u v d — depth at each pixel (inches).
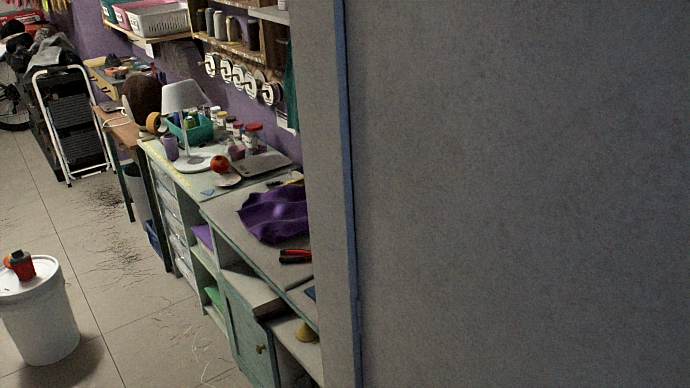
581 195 23.42
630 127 20.63
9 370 96.19
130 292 114.42
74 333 99.80
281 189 76.08
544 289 26.93
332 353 50.71
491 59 25.14
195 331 102.74
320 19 34.67
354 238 41.62
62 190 159.32
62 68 152.71
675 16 18.11
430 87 29.16
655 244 21.29
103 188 158.92
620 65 20.20
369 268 41.05
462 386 35.68
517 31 23.48
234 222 71.74
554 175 24.26
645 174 20.73
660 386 23.13
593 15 20.45
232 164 88.29
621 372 24.61
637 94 20.01
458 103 27.80
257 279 80.01
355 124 36.39
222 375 92.66
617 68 20.33
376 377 46.05
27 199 155.36
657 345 22.63
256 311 71.40
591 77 21.31
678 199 19.98
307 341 67.85
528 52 23.35
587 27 20.79
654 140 20.03
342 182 38.97
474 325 32.55
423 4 27.64
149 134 107.21
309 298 57.80
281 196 76.11
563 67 22.19
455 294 33.14
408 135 32.04
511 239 27.74
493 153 26.89
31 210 149.27
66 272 122.11
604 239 23.15
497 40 24.51
